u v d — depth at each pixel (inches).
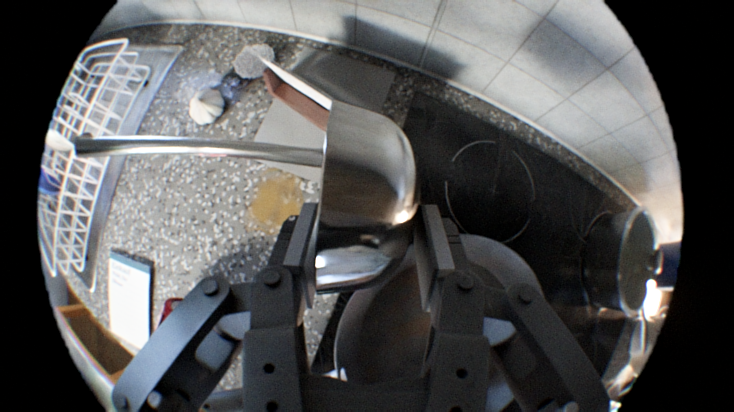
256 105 15.12
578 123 12.82
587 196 15.00
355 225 3.53
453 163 14.85
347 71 15.32
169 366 2.06
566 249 14.59
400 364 13.54
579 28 6.94
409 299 13.90
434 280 3.42
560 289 14.34
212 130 14.91
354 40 14.91
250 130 14.96
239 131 14.94
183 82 15.21
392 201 3.63
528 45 9.83
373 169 3.56
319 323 14.07
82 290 13.45
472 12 9.62
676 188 8.89
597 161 14.87
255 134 14.95
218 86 15.21
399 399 2.05
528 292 2.79
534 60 10.52
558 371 1.99
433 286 3.48
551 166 15.08
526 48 10.08
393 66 15.60
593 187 15.08
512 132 15.43
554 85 11.30
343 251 3.62
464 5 9.42
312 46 15.61
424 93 15.47
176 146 6.36
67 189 13.49
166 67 15.16
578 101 11.21
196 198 14.50
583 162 15.48
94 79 15.39
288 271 3.22
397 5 10.99
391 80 15.33
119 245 14.02
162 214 14.34
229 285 3.03
